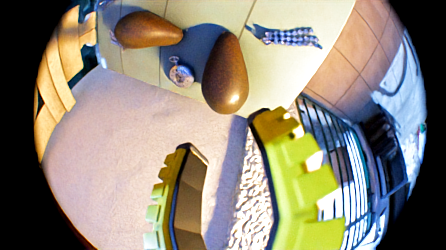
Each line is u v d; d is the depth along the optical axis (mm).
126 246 72
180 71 197
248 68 190
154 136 249
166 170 61
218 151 280
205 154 265
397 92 370
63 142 104
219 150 282
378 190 325
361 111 698
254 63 182
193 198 54
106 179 143
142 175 188
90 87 237
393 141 373
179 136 272
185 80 208
